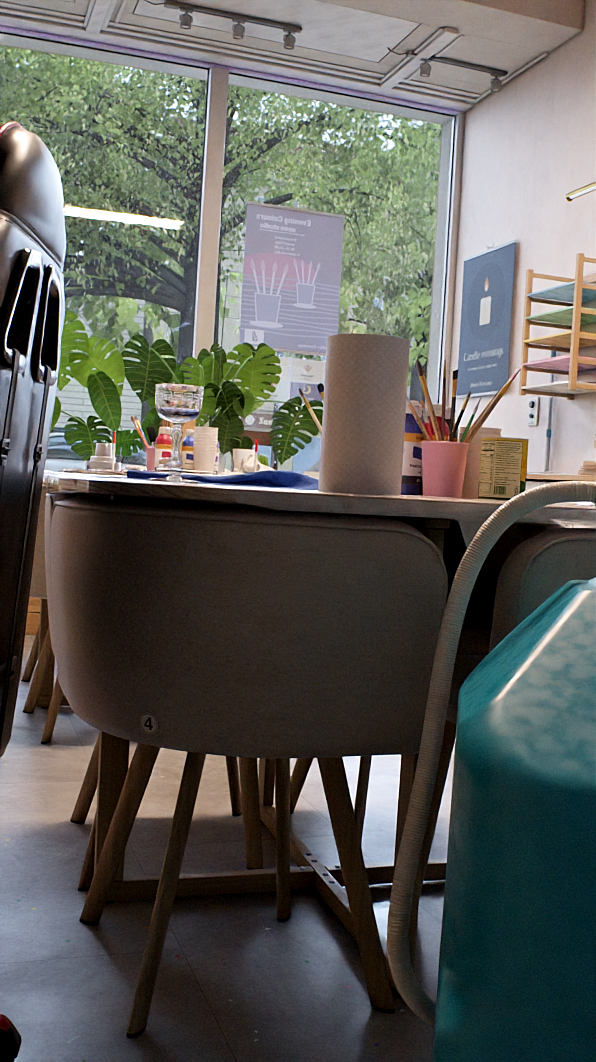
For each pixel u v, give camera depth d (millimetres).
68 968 1547
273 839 2177
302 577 1306
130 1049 1335
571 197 4694
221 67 5662
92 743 2860
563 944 901
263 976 1563
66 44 5417
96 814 1798
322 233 5931
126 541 1345
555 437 5120
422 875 1823
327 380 1518
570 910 899
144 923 1725
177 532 1311
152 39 5414
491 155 5838
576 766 926
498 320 5654
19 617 1315
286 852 1751
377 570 1336
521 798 915
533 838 907
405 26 5090
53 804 2315
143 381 5259
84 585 1409
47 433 1324
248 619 1305
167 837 2150
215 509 1324
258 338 5842
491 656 1237
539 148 5351
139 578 1337
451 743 1794
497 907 927
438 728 1284
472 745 974
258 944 1672
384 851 2142
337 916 1780
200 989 1510
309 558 1306
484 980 936
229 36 5328
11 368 1087
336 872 1917
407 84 5829
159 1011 1438
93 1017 1410
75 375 5204
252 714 1324
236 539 1296
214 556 1300
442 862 1983
